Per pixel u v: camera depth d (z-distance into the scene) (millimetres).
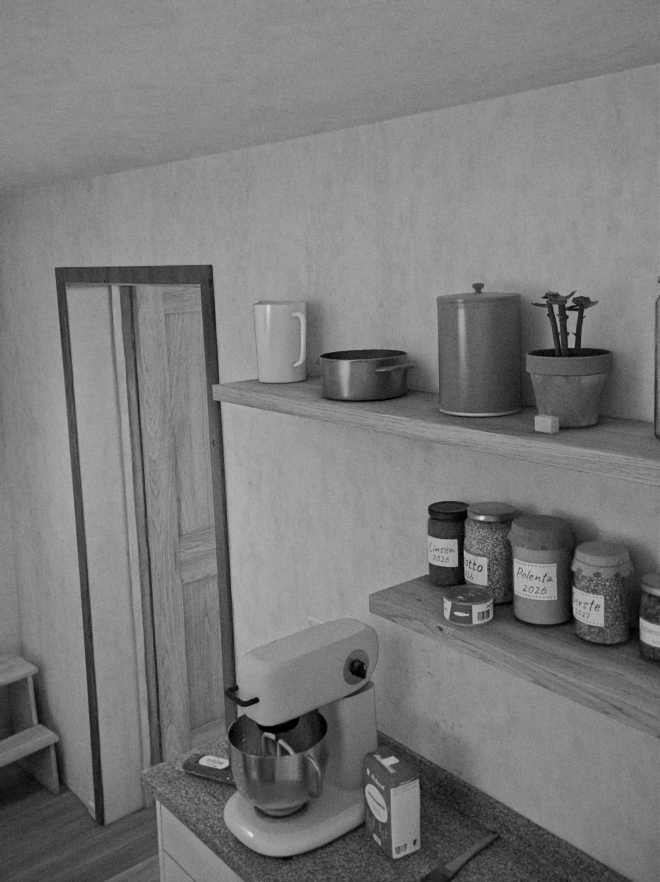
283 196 2119
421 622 1579
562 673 1355
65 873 3168
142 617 3427
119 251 2800
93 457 3252
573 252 1517
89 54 1143
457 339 1522
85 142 2005
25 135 1867
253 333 2283
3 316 3647
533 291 1589
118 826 3400
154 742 3505
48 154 2215
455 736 1878
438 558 1698
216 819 1876
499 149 1612
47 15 959
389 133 1822
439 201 1738
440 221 1741
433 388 1808
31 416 3540
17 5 920
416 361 1837
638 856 1564
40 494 3562
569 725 1642
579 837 1657
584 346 1521
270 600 2364
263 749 1879
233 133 1934
